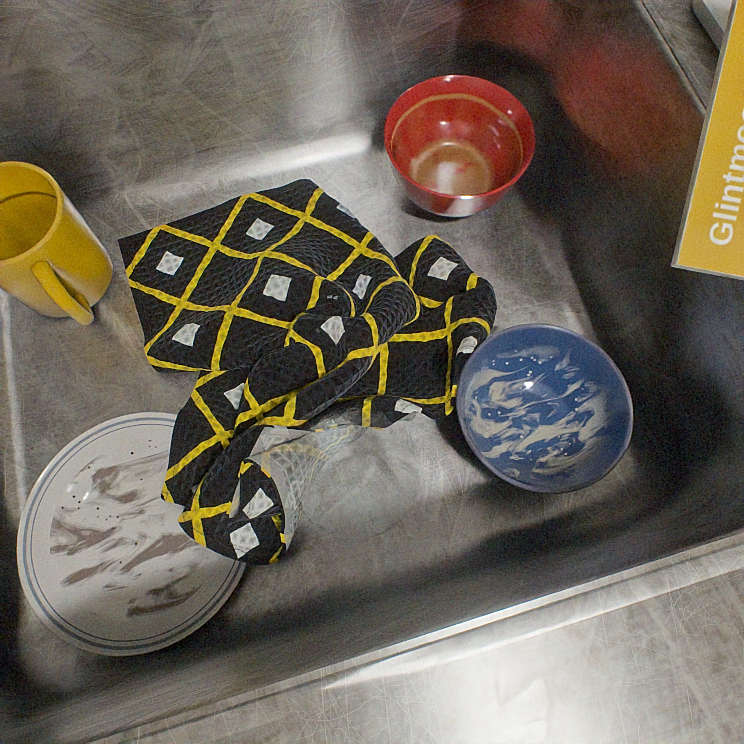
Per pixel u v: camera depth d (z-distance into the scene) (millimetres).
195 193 493
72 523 399
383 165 505
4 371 438
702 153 250
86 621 372
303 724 210
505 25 432
